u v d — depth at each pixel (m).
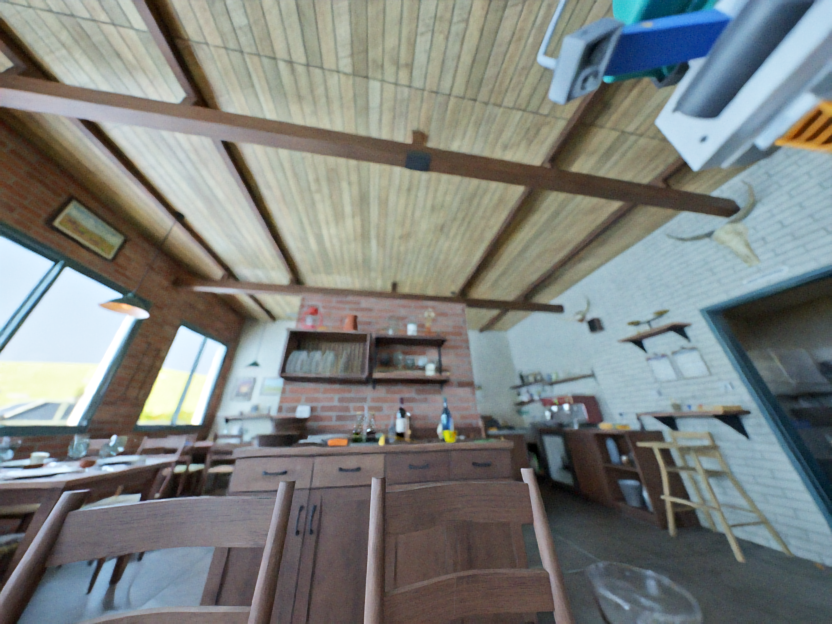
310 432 1.643
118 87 1.577
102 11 1.288
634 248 3.066
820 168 1.784
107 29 1.345
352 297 2.174
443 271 3.564
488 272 3.601
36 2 1.257
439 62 1.487
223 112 1.537
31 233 1.899
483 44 1.418
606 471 2.792
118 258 2.538
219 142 1.823
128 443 2.750
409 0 1.267
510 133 1.859
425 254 3.194
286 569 1.057
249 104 1.670
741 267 2.147
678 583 1.515
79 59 1.454
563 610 0.401
